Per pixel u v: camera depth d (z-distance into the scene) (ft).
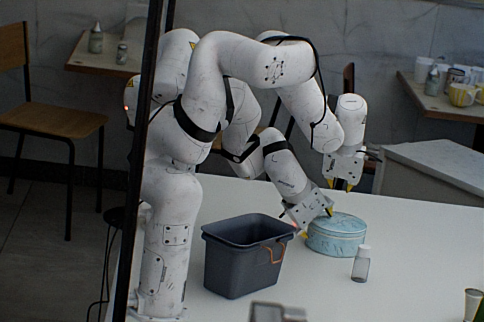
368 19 17.246
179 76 8.023
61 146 17.674
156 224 7.478
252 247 8.056
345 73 15.896
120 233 16.175
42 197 17.119
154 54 5.547
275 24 17.222
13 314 13.247
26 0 16.985
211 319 7.832
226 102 8.103
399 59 17.446
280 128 17.707
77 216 16.571
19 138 16.753
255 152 8.851
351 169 8.836
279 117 17.654
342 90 17.561
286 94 7.998
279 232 8.526
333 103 8.425
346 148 8.619
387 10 17.215
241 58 7.339
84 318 13.418
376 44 17.365
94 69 14.888
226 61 7.420
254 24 17.211
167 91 7.987
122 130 17.632
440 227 10.359
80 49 15.772
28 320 13.156
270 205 10.285
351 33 17.302
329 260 9.197
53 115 16.031
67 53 17.245
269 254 8.310
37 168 17.738
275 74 7.353
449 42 17.394
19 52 16.220
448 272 9.308
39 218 16.281
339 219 9.394
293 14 17.186
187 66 8.079
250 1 17.106
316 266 9.035
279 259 8.224
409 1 17.185
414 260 9.463
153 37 5.537
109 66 15.039
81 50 15.721
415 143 13.313
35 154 17.698
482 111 15.590
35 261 14.804
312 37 17.300
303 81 7.638
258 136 8.824
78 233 15.948
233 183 10.739
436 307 8.577
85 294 14.059
